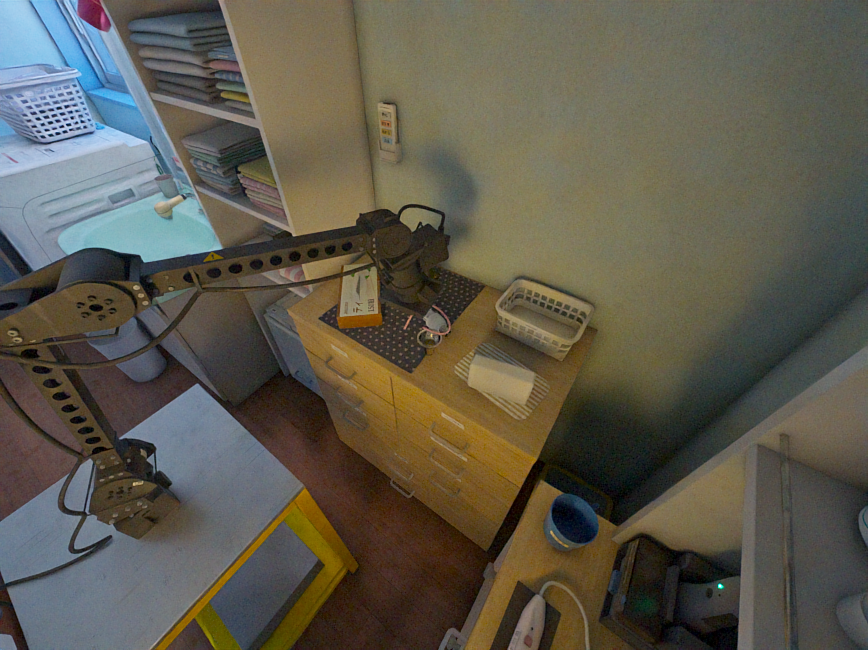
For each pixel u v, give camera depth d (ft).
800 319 2.273
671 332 2.833
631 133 2.222
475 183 3.087
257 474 2.485
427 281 2.372
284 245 1.651
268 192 3.245
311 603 3.793
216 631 3.639
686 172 2.174
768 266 2.209
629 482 4.245
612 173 2.416
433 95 2.841
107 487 1.874
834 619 0.832
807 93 1.717
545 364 2.937
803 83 1.707
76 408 1.700
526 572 1.944
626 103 2.149
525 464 2.530
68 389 1.526
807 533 0.960
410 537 4.650
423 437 3.380
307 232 3.339
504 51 2.368
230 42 2.826
